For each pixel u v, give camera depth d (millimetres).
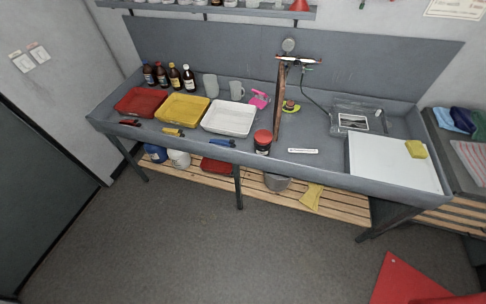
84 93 1577
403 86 1219
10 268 1386
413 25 996
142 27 1446
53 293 1460
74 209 1768
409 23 995
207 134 1326
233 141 1217
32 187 1426
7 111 1217
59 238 1688
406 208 1080
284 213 1773
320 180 1051
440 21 954
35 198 1458
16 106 1200
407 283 1408
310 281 1448
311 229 1677
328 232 1656
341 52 1181
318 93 1413
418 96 1236
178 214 1803
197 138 1307
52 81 1352
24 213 1410
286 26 1173
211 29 1309
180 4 1137
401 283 1409
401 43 1058
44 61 1279
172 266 1543
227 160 1177
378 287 1400
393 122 1332
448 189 895
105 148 1872
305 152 1193
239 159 1131
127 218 1796
